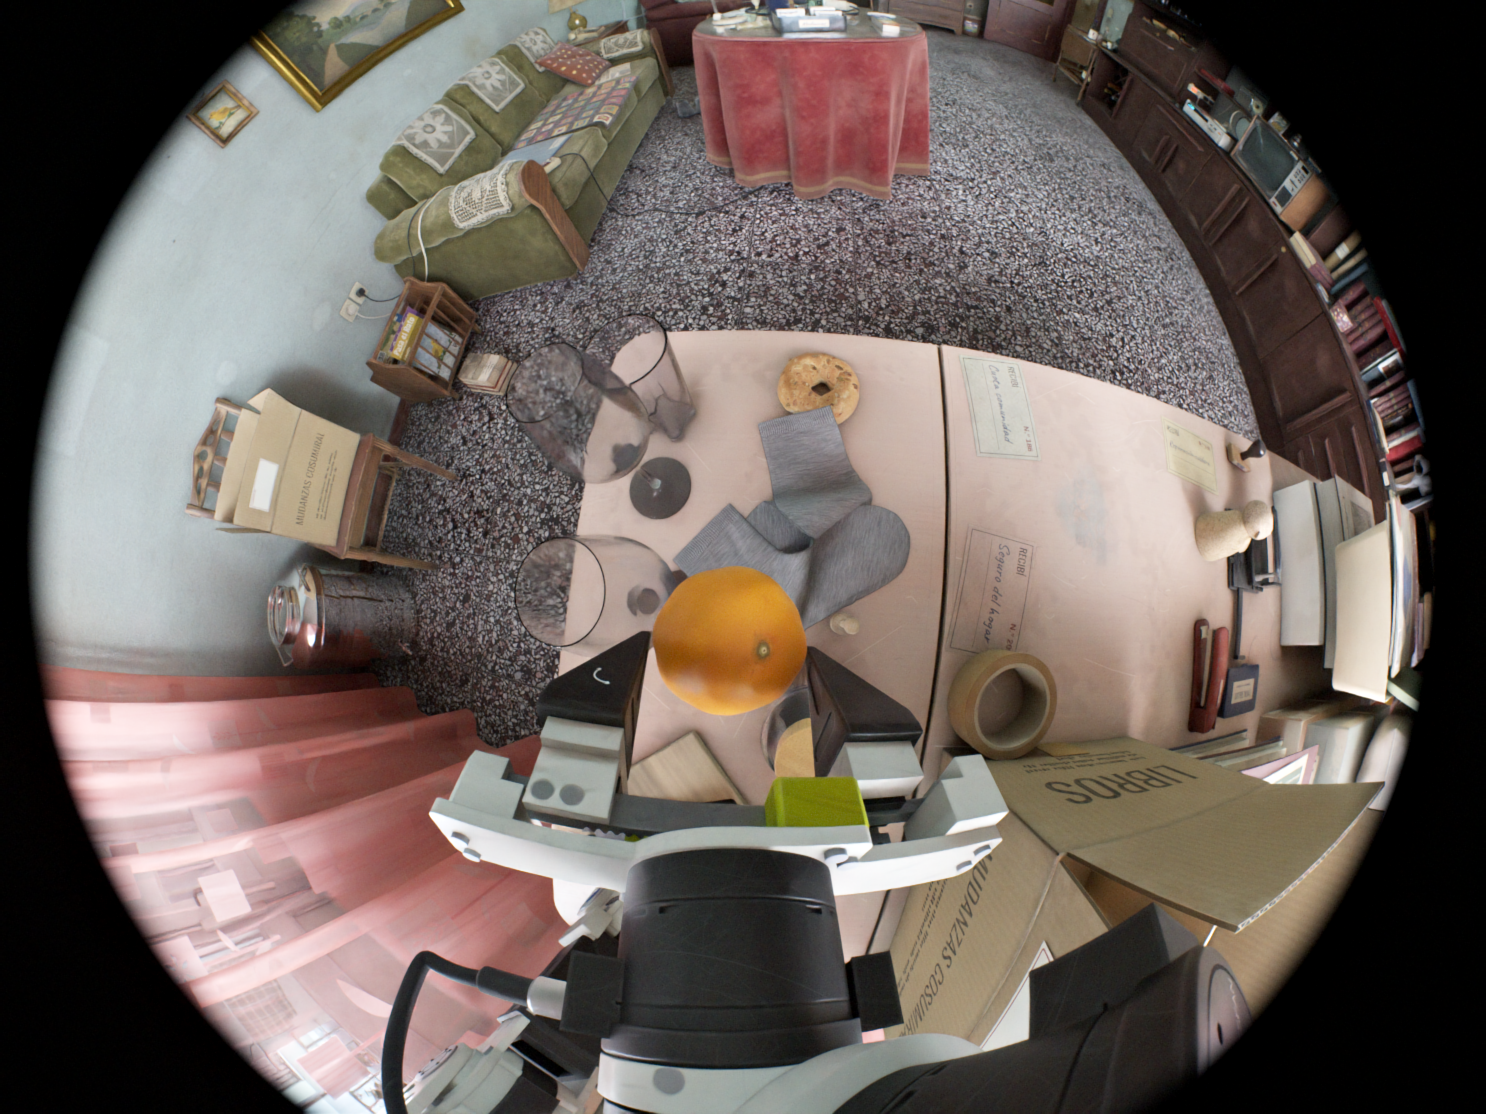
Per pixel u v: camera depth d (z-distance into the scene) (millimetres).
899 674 378
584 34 1170
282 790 462
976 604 373
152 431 361
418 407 1524
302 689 939
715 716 400
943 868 95
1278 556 214
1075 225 1163
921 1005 195
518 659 1248
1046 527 371
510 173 870
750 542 416
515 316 1497
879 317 1230
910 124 1040
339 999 181
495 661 1262
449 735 1079
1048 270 1156
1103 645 339
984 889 199
